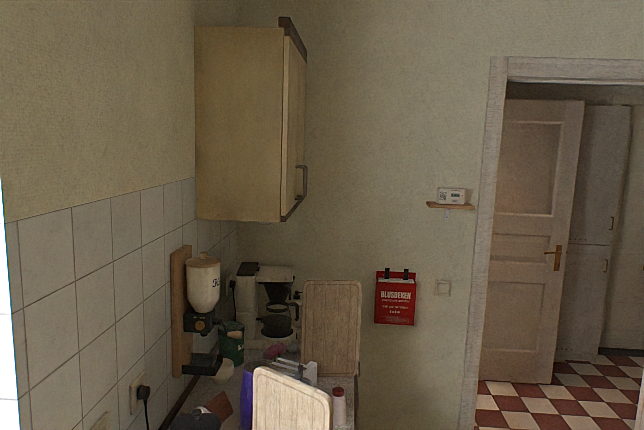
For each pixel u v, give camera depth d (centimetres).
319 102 217.0
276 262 230.5
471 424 236.3
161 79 131.0
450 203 213.2
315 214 225.5
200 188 163.6
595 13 203.7
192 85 156.3
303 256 229.2
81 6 91.5
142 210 122.6
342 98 216.1
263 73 156.1
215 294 147.7
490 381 359.1
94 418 103.2
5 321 76.1
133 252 118.5
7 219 74.2
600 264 381.5
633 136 394.7
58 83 85.4
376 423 240.9
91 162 97.5
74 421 95.4
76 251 93.5
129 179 114.6
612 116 362.9
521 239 341.4
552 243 339.7
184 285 149.2
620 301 418.1
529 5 204.8
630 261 411.9
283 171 161.0
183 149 150.6
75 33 90.0
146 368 129.5
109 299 107.4
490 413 316.6
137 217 119.9
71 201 91.1
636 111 391.9
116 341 111.6
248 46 155.0
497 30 207.3
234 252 225.0
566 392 346.9
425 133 216.3
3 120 72.4
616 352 417.7
